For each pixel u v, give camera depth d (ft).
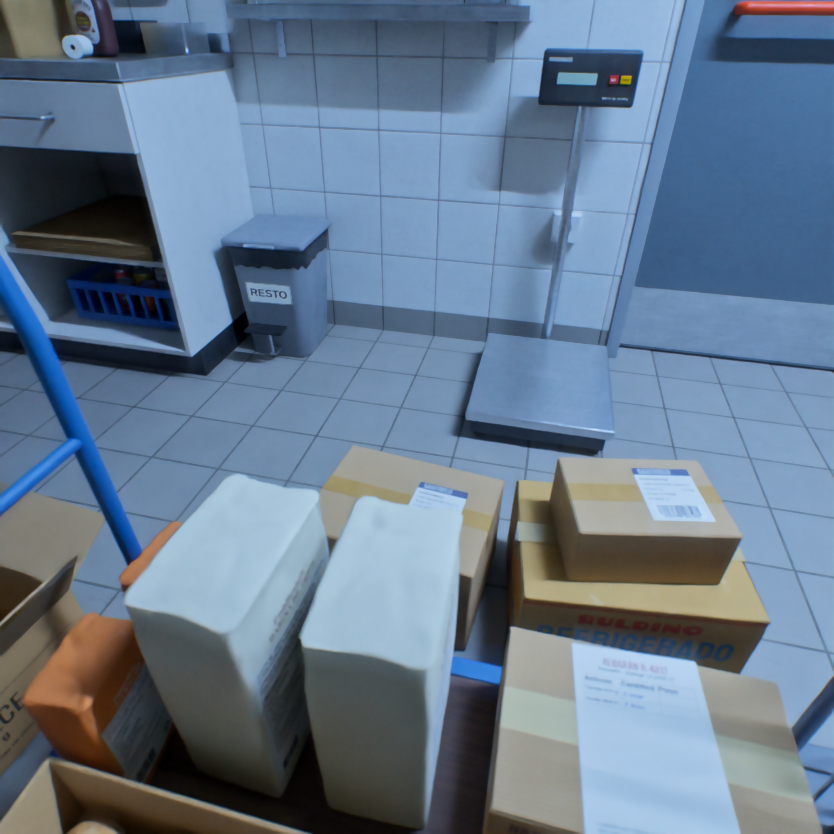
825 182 5.376
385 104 5.660
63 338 6.124
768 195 5.546
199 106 5.382
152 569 1.811
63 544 3.203
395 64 5.441
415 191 6.070
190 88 5.216
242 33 5.605
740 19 4.864
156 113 4.828
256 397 5.822
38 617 2.881
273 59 5.671
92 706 1.900
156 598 1.716
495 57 5.217
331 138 5.967
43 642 2.969
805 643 3.558
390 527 1.947
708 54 5.047
